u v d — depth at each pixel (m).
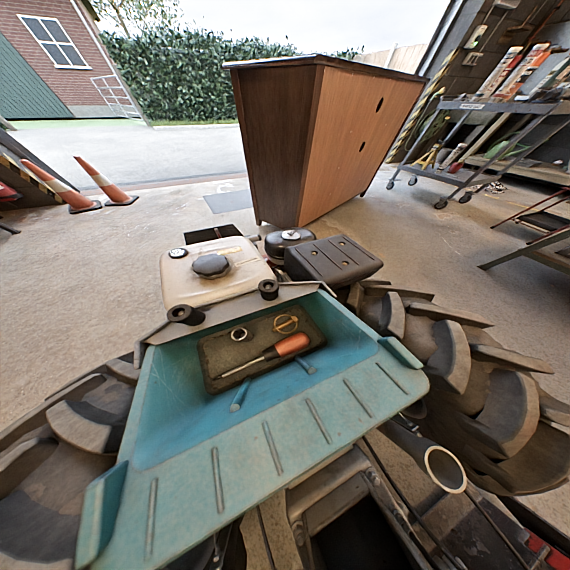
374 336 0.178
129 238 1.221
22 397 0.582
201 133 4.452
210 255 0.340
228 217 1.444
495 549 0.346
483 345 0.224
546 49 1.723
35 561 0.123
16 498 0.155
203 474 0.106
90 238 1.216
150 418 0.140
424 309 0.276
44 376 0.626
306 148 0.663
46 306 0.829
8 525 0.138
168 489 0.102
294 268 0.382
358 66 0.568
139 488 0.103
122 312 0.811
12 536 0.133
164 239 1.217
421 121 2.161
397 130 1.197
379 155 1.286
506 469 0.206
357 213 1.518
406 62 4.323
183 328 0.209
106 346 0.702
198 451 0.115
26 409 0.560
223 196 1.734
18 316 0.791
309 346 0.272
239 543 0.289
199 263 0.323
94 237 1.225
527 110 0.969
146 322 0.777
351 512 0.199
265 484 0.101
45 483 0.164
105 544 0.087
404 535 0.144
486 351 0.218
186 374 0.209
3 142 1.250
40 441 0.183
